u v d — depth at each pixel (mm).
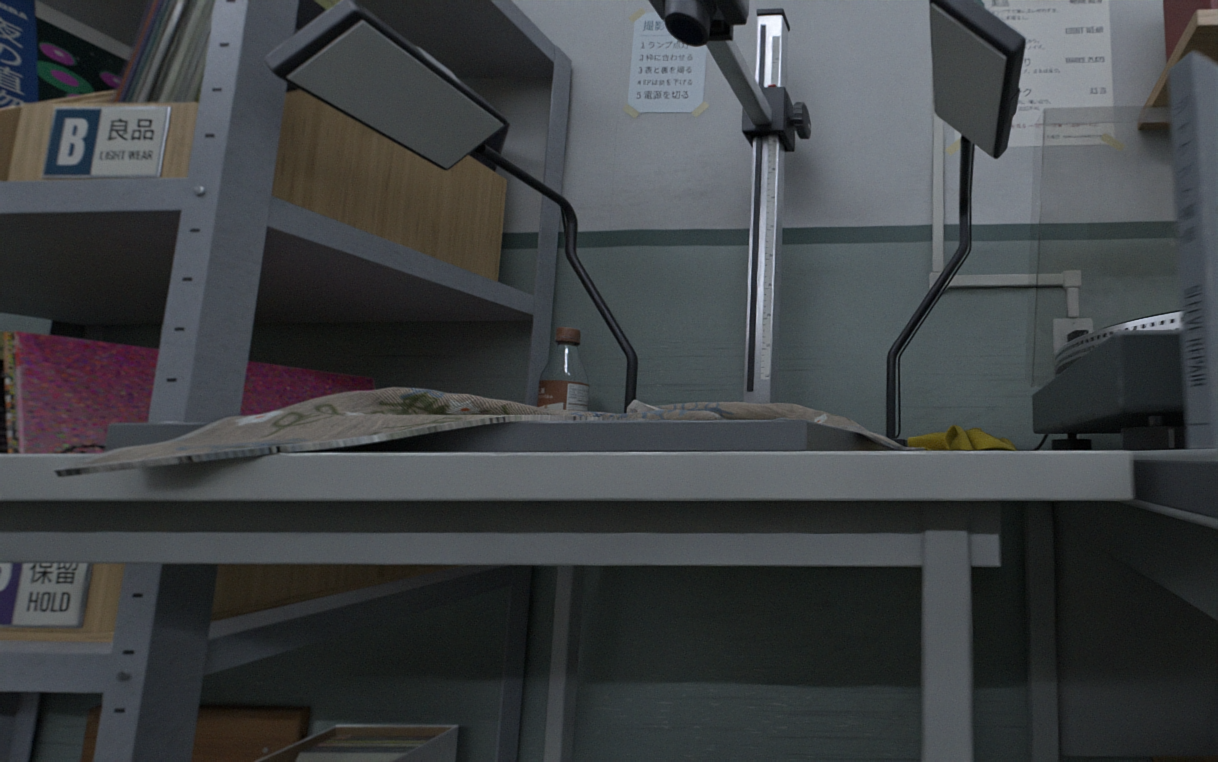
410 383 880
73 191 484
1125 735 728
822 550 267
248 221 497
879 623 813
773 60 820
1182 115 228
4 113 543
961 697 254
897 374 855
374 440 261
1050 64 903
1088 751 728
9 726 823
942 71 549
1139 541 399
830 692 804
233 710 814
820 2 931
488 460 237
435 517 276
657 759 802
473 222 807
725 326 873
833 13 928
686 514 272
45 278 661
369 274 650
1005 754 787
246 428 287
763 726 802
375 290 712
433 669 828
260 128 506
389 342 889
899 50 916
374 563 275
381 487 237
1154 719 729
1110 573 752
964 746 252
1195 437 215
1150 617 744
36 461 244
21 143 512
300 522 278
